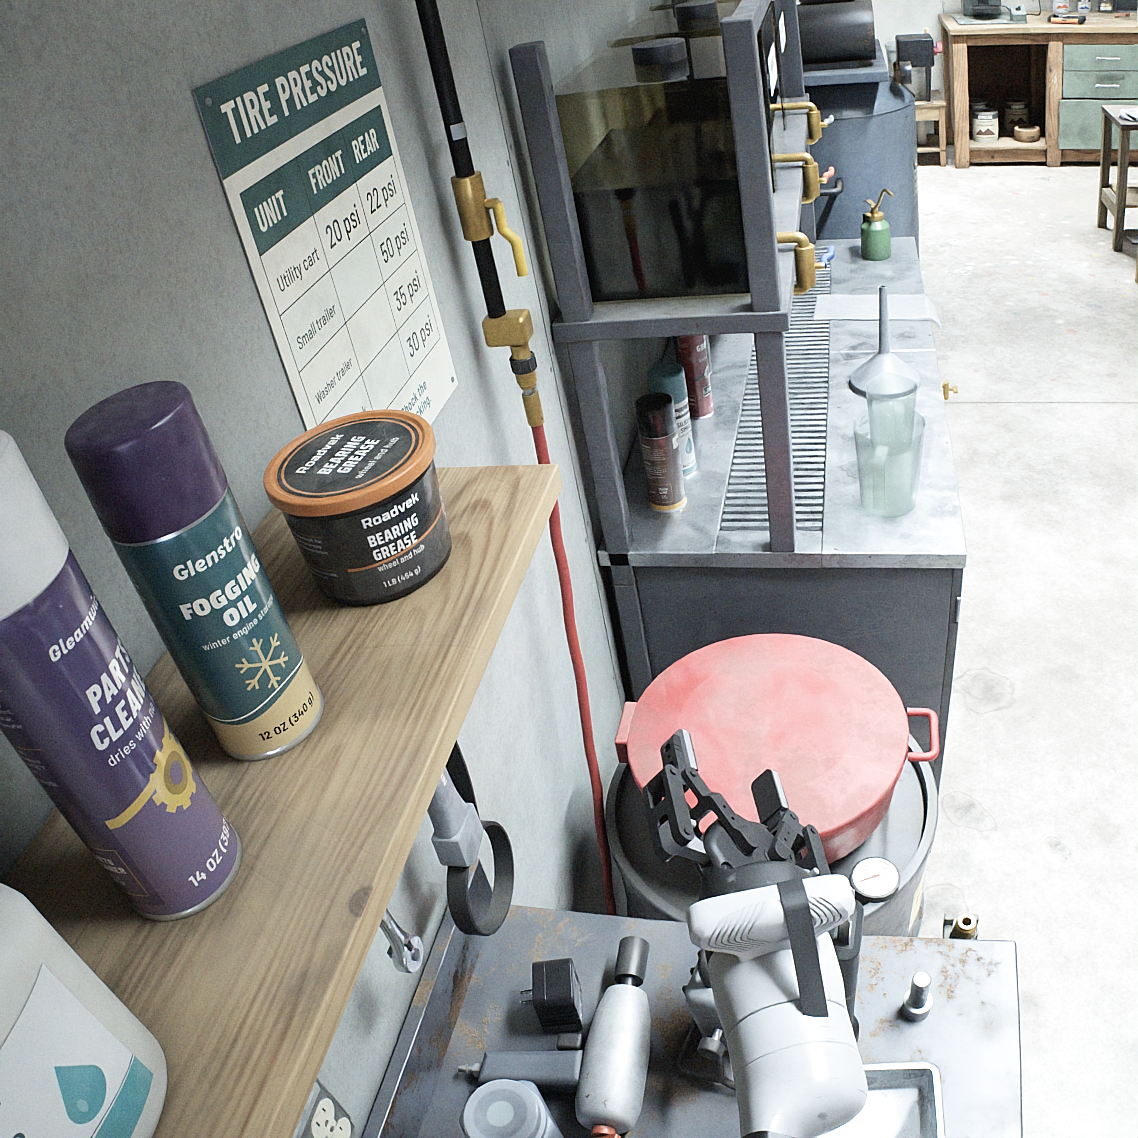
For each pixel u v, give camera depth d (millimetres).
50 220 509
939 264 4601
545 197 1279
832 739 1260
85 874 474
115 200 560
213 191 656
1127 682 2337
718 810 607
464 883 913
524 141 1289
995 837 2075
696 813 618
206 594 459
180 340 631
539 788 1370
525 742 1313
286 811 489
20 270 491
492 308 1091
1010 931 1884
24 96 479
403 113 938
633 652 1762
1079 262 4396
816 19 2489
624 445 1840
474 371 1133
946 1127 832
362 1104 860
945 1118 839
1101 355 3655
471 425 1127
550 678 1416
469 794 941
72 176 523
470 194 1006
